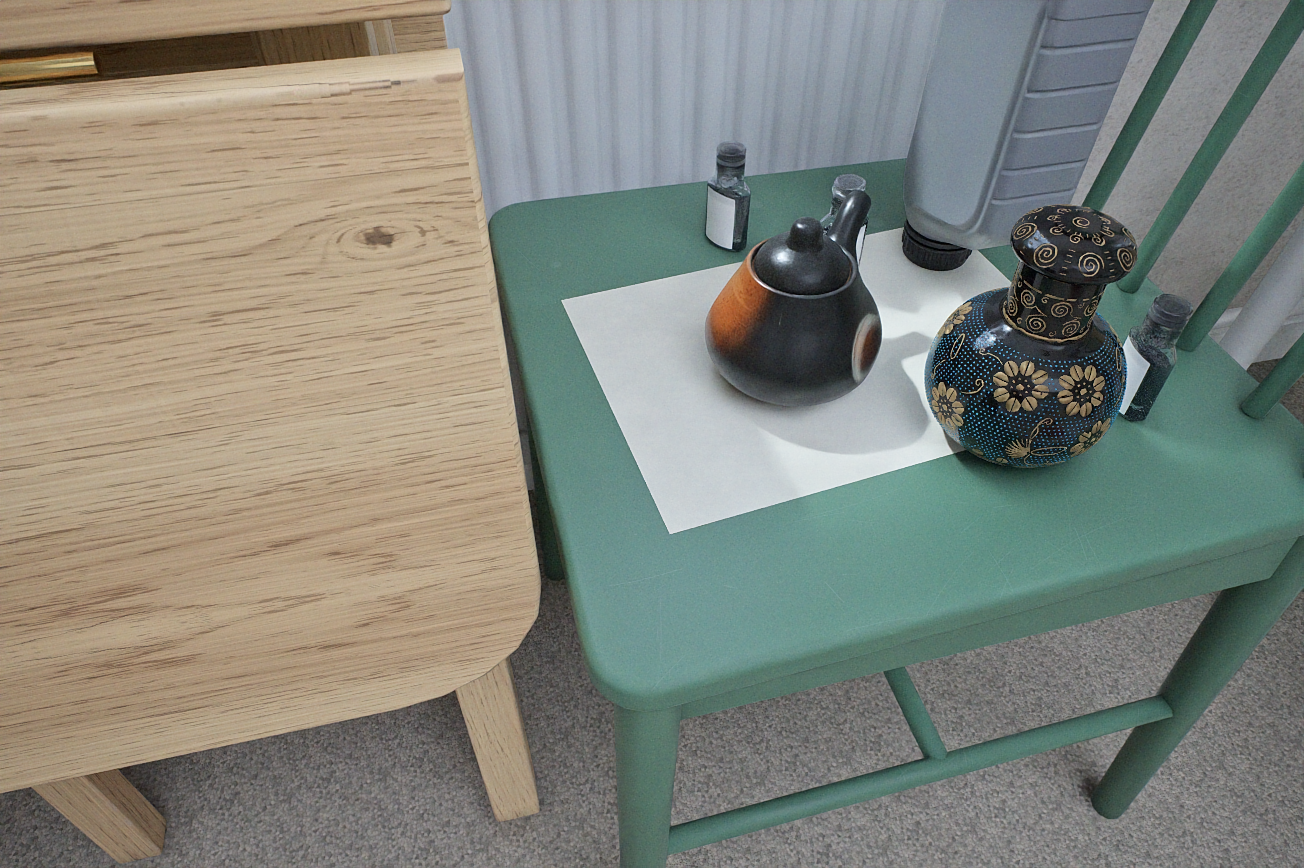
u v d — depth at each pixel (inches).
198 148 10.65
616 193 27.91
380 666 18.84
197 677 17.65
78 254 11.20
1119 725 26.38
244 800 32.85
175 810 32.59
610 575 18.04
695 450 20.39
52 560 14.63
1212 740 34.59
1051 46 17.95
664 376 22.10
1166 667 36.73
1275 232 20.49
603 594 17.73
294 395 13.47
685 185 28.25
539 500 35.79
